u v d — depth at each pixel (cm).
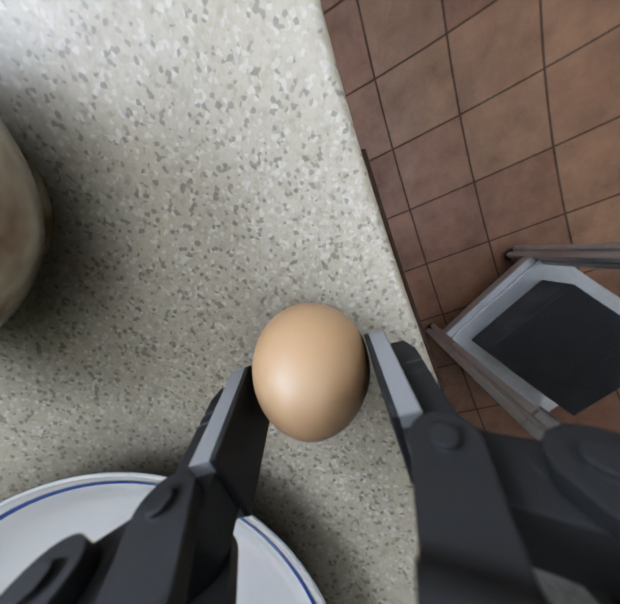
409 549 13.8
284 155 10.6
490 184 90.1
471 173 89.9
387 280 11.2
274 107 10.3
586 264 67.0
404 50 85.5
